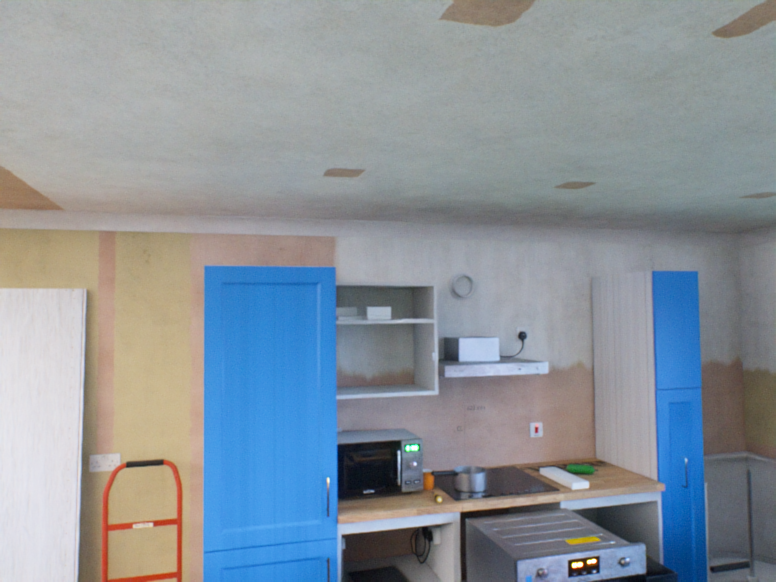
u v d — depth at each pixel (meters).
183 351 3.275
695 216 3.470
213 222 3.317
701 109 1.632
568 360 3.894
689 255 4.180
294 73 1.362
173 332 3.266
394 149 1.998
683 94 1.518
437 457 3.630
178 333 3.272
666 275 3.413
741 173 2.397
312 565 2.803
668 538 3.344
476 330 3.734
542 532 2.759
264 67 1.328
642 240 4.070
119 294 3.203
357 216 3.352
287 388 2.809
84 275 3.162
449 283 3.697
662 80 1.425
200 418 3.283
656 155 2.108
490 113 1.648
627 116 1.685
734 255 4.282
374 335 3.561
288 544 2.770
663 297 3.401
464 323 3.715
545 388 3.841
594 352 3.922
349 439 3.162
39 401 3.004
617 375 3.696
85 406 3.136
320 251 3.498
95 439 3.141
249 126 1.740
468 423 3.692
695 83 1.446
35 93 1.468
